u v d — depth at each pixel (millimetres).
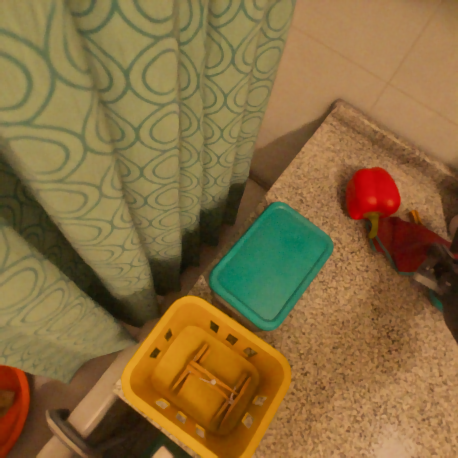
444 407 476
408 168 624
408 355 497
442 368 496
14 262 229
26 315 283
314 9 537
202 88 339
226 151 509
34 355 564
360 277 533
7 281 232
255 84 475
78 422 706
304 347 482
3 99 173
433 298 513
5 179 295
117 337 579
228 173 572
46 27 159
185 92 349
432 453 452
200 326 466
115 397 738
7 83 165
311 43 582
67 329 377
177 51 257
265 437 435
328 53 577
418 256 519
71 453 691
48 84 179
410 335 508
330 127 637
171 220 482
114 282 486
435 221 589
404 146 606
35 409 1052
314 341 487
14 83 167
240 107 436
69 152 225
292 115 727
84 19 217
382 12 485
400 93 556
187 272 853
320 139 624
